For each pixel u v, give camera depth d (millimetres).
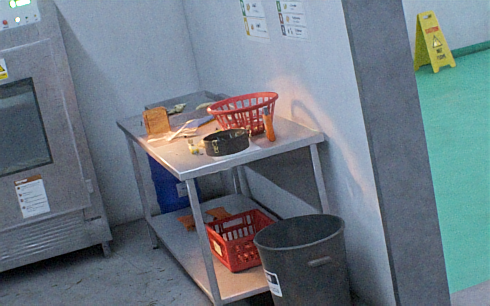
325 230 4339
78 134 5716
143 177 6611
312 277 4042
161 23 6461
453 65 9622
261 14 4845
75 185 5709
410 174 3936
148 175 6620
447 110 7867
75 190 5714
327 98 4259
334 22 3929
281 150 4307
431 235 4020
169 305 4969
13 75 5480
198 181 6740
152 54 6480
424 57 9823
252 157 4270
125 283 5430
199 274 4760
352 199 4301
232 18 5383
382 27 3782
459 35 10093
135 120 5645
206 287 4566
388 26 3789
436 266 4055
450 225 5244
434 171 6289
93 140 6458
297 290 4066
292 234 4384
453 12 10023
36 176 5625
